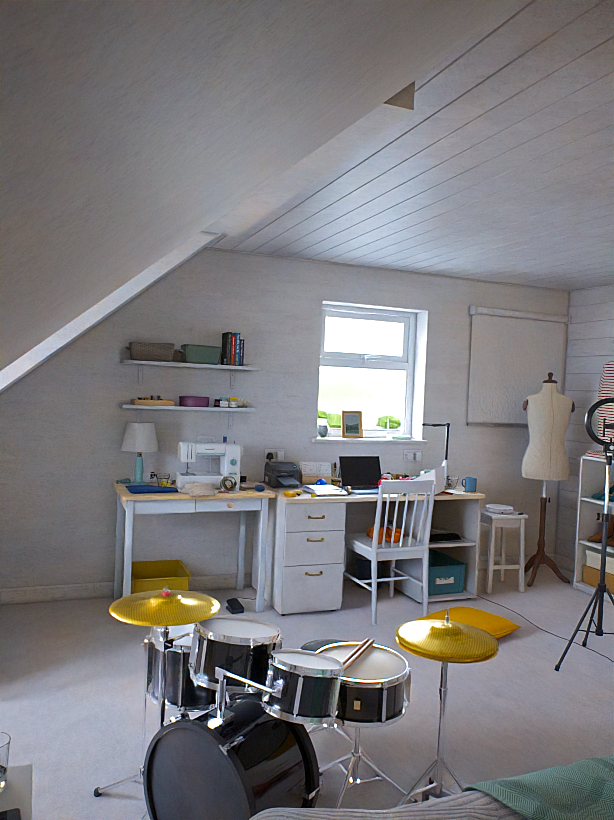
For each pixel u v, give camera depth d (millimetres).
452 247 4191
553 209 3247
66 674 3201
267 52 330
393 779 2456
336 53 479
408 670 2258
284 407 4773
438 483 4466
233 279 4598
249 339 4657
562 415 5058
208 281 4535
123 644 3593
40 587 4216
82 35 171
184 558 4554
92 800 2256
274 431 4753
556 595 4838
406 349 5317
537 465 5087
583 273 4861
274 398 4742
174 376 4478
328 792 2359
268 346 4710
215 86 323
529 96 2038
